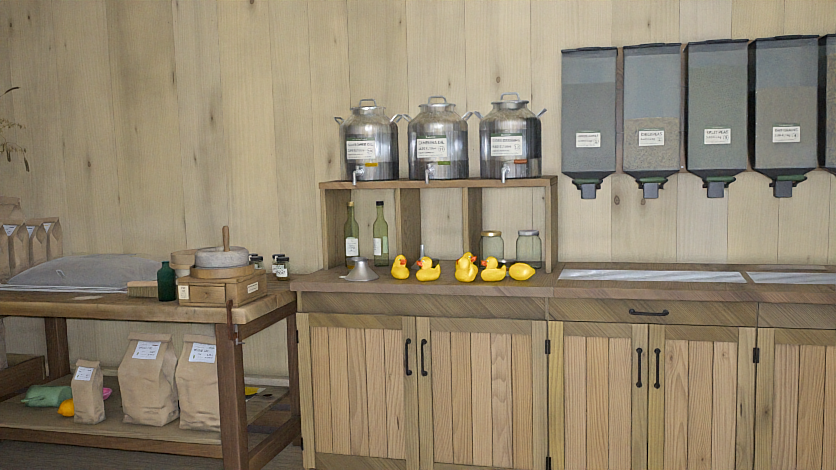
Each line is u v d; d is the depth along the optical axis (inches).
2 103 154.02
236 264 114.19
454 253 133.30
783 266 116.56
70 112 150.11
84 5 146.50
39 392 133.63
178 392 120.41
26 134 153.38
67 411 126.60
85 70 148.13
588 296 104.69
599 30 122.69
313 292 117.88
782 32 115.90
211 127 142.56
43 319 157.67
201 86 142.10
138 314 115.75
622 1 121.27
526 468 111.75
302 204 139.66
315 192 138.73
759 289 100.32
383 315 114.49
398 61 131.84
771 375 101.16
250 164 141.42
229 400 113.99
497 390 111.51
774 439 102.31
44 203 154.23
